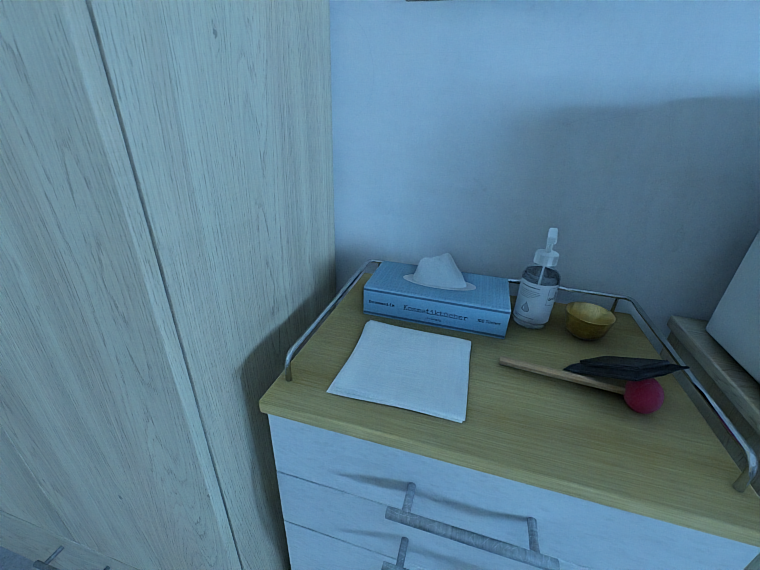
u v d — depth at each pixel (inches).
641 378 15.07
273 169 19.11
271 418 16.26
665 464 13.66
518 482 13.65
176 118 12.73
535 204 24.40
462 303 20.64
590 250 24.69
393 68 23.24
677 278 23.92
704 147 20.54
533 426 15.09
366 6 22.18
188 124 13.28
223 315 17.02
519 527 14.75
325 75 23.12
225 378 17.96
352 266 30.64
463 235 26.74
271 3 16.77
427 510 15.98
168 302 13.93
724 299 20.49
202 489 18.23
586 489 12.68
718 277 23.21
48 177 11.75
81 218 12.15
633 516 12.79
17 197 12.59
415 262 28.81
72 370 16.71
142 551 24.70
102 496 22.40
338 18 22.88
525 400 16.46
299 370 17.73
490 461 13.49
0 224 13.51
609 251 24.38
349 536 18.80
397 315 22.27
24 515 28.77
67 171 11.40
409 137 24.81
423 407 15.54
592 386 16.71
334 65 24.15
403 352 19.14
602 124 21.42
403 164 25.72
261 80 16.96
